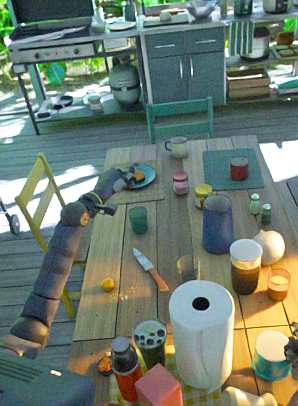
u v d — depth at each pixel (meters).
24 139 4.037
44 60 3.620
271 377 1.060
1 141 4.053
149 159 2.066
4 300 2.388
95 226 1.684
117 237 1.615
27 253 2.695
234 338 1.203
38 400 0.407
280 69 5.337
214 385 1.075
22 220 2.987
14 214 2.819
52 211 3.045
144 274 1.443
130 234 1.622
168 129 2.454
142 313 1.309
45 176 3.443
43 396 0.414
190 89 3.797
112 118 4.221
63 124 4.223
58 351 2.079
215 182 1.840
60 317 2.249
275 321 1.235
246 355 1.156
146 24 3.521
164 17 3.534
